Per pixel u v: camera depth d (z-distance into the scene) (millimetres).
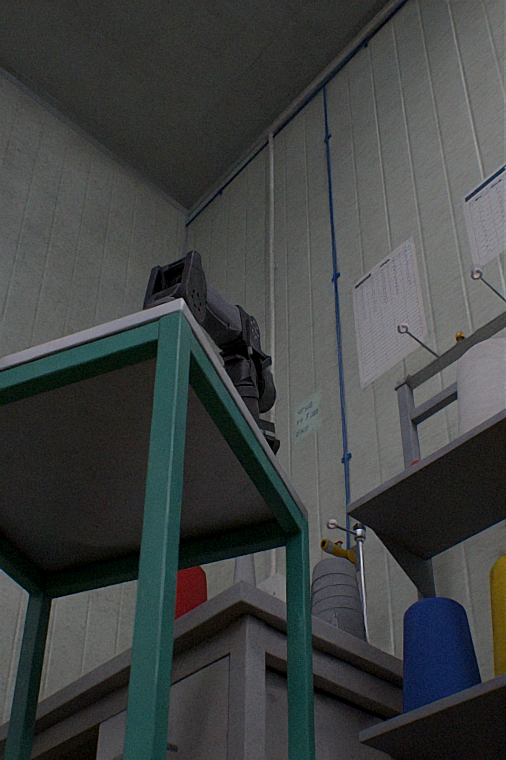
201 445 1074
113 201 2989
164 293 1425
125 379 986
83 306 2685
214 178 3164
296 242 2590
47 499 1162
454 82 2274
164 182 3183
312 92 2847
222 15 2724
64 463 1103
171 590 755
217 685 1328
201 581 1609
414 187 2242
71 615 2215
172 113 2977
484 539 1660
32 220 2678
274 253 2666
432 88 2342
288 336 2439
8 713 1993
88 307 2699
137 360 923
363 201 2397
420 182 2229
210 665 1359
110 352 918
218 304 1552
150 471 811
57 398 1011
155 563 756
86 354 932
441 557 1725
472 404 1350
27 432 1057
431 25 2458
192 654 1409
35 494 1153
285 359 2407
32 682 1222
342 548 1954
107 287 2795
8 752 1173
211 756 1278
